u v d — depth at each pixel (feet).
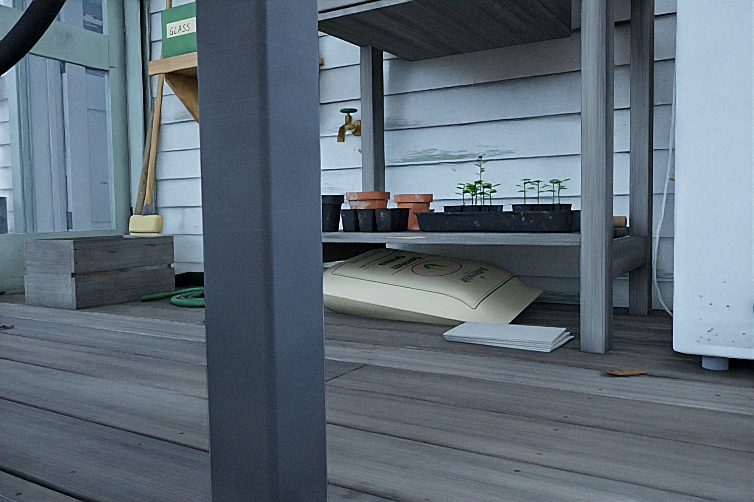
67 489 2.043
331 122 7.206
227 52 0.696
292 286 0.718
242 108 0.689
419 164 6.676
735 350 3.231
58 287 6.099
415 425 2.598
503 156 6.152
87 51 8.160
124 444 2.434
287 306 0.711
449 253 6.534
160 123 8.677
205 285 0.736
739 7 3.136
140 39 8.541
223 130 0.706
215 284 0.726
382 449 2.342
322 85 7.249
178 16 7.186
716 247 3.249
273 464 0.699
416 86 6.605
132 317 5.480
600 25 3.715
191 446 2.419
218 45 0.702
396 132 6.796
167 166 8.678
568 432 2.489
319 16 4.759
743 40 3.135
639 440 2.391
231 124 0.699
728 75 3.177
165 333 4.713
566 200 5.892
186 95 7.644
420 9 4.540
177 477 2.120
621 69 5.577
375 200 5.510
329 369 3.553
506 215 4.360
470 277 5.173
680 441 2.395
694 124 3.269
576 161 5.822
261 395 0.699
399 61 6.726
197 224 8.431
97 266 6.155
